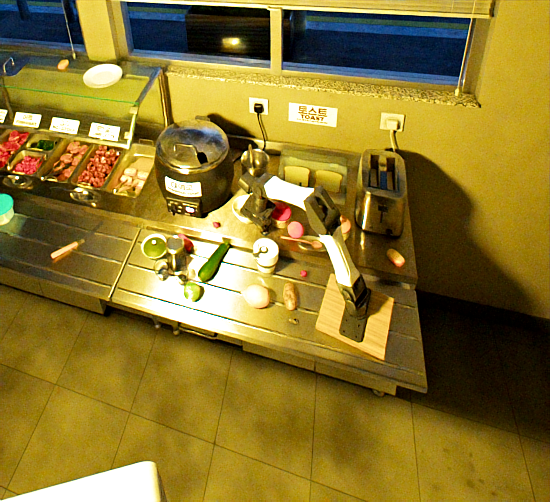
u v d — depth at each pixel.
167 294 1.795
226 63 2.277
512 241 2.118
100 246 2.016
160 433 2.104
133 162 2.454
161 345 2.432
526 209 2.023
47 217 2.186
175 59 2.361
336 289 1.721
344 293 1.591
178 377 2.293
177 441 2.072
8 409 2.253
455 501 1.813
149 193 2.178
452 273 2.313
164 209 2.087
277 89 2.167
